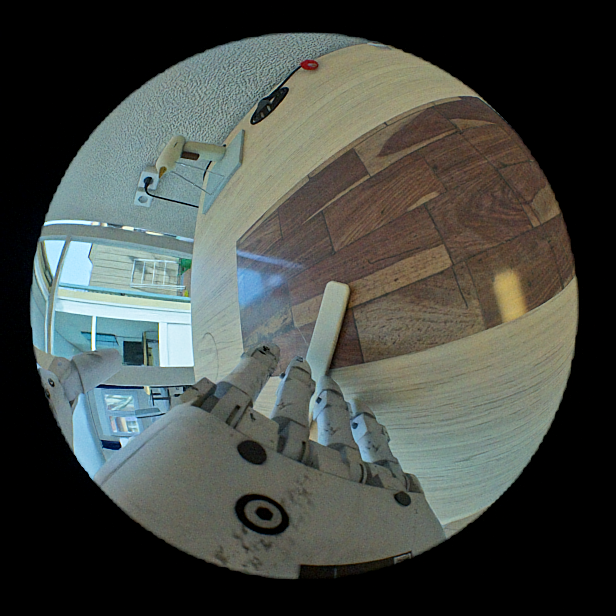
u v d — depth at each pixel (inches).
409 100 3.72
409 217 4.20
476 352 3.03
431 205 3.80
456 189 3.32
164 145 14.80
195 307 13.93
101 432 92.22
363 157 5.12
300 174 7.10
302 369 4.16
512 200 2.27
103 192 15.50
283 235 7.34
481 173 2.75
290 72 10.12
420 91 3.26
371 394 4.55
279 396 2.97
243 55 6.17
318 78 7.22
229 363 9.48
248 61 7.44
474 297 3.15
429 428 3.43
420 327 3.93
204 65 5.76
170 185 21.04
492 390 2.62
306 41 4.78
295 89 8.77
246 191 10.17
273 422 1.97
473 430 2.69
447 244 3.58
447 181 3.45
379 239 4.74
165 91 7.11
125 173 15.31
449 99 2.54
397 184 4.39
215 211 13.42
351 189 5.39
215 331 10.89
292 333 6.56
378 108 4.64
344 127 5.70
